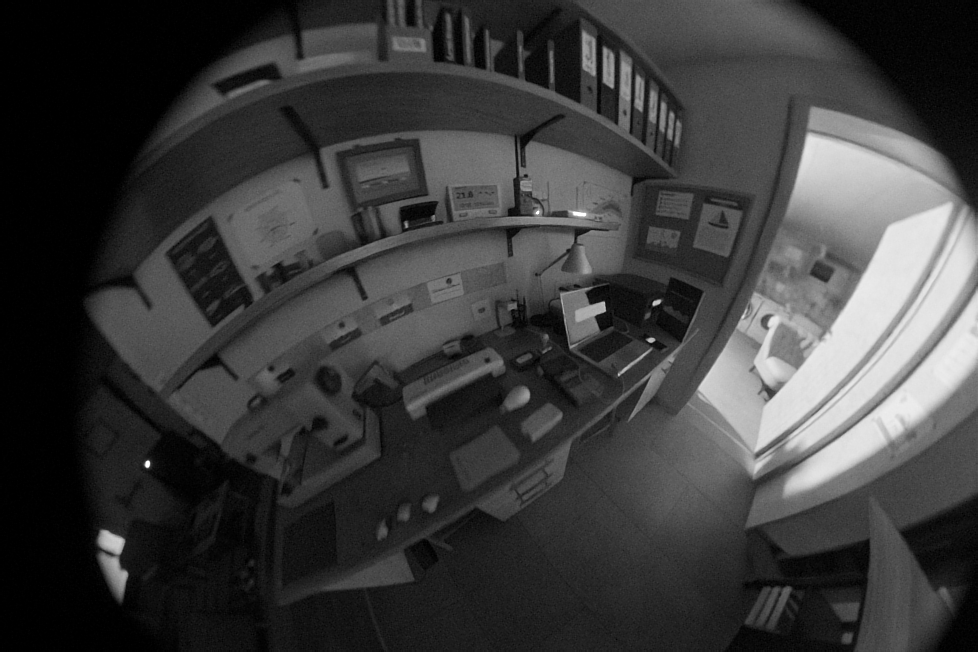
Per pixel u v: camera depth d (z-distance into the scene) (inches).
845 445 11.67
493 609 23.83
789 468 25.36
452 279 24.69
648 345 30.54
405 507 13.30
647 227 33.54
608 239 36.97
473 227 14.81
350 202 10.10
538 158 18.15
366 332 20.74
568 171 21.67
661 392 55.90
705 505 34.45
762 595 13.09
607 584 26.61
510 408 20.47
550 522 36.37
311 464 12.44
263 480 31.89
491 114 8.98
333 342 17.95
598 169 23.39
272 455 8.92
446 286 24.80
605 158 20.27
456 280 25.17
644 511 36.20
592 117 9.71
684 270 32.71
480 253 24.81
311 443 14.22
